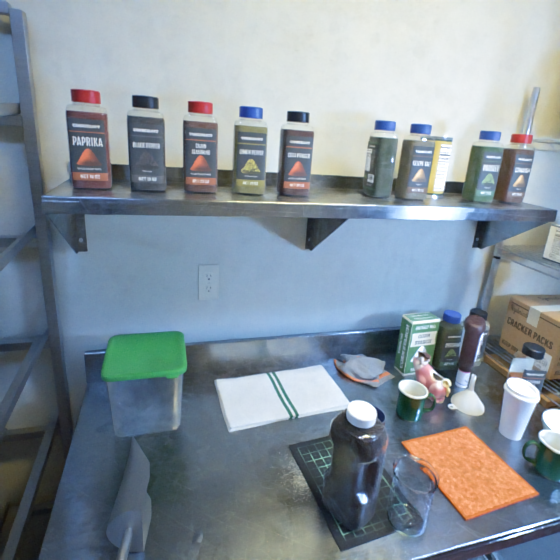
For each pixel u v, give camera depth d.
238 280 1.347
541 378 1.259
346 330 1.514
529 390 1.153
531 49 1.408
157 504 0.882
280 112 1.219
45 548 0.774
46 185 1.093
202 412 1.175
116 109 1.087
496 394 1.383
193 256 1.276
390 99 1.311
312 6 1.154
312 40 1.183
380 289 1.533
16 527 0.967
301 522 0.869
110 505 0.870
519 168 1.298
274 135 1.235
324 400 1.262
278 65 1.176
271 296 1.403
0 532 1.371
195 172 1.003
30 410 1.271
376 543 0.838
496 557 1.056
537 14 1.374
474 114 1.420
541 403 1.467
